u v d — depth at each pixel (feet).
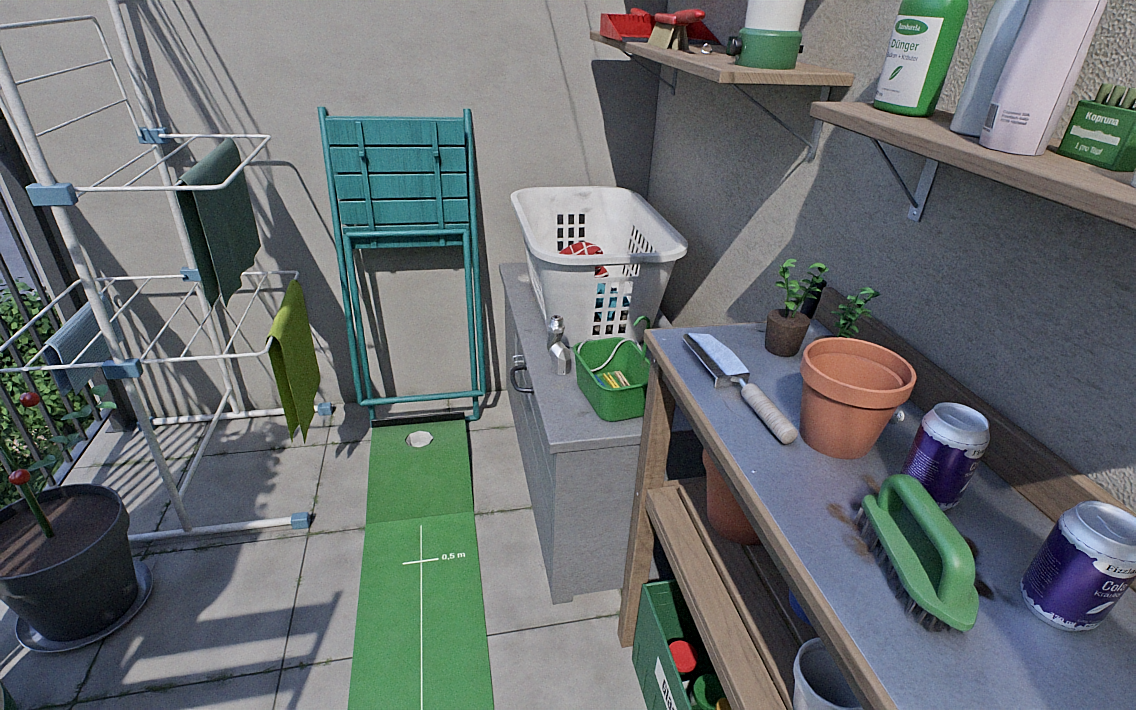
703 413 2.794
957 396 2.689
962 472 2.176
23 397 4.027
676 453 4.430
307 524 5.597
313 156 5.831
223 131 5.564
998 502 2.373
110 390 6.424
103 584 4.477
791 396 2.940
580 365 4.515
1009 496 2.406
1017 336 2.509
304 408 5.719
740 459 2.522
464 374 7.433
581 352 4.691
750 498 2.353
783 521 2.234
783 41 3.251
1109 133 1.841
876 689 1.709
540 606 5.032
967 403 2.640
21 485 4.168
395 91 5.695
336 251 6.340
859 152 3.353
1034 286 2.420
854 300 2.805
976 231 2.662
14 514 4.579
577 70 5.937
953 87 2.722
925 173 2.897
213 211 4.628
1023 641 1.854
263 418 6.975
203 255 4.605
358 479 6.202
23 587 4.060
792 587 2.240
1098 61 2.127
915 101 2.513
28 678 4.333
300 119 5.647
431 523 5.723
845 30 3.390
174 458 6.339
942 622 1.833
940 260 2.866
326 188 6.003
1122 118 1.802
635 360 4.653
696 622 3.211
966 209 2.704
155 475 6.115
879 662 1.773
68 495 4.770
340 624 4.807
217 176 4.756
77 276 5.932
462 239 6.245
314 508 5.838
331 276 6.463
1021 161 1.897
